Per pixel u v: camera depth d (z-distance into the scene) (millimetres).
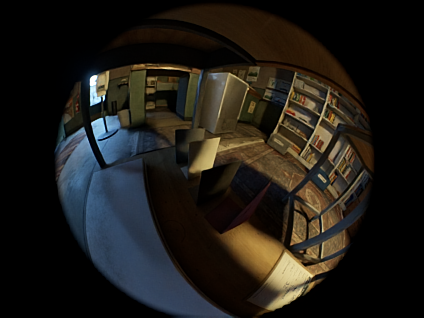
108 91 991
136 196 188
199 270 122
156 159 390
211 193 268
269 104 2057
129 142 740
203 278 103
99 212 93
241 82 928
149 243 115
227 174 242
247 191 610
